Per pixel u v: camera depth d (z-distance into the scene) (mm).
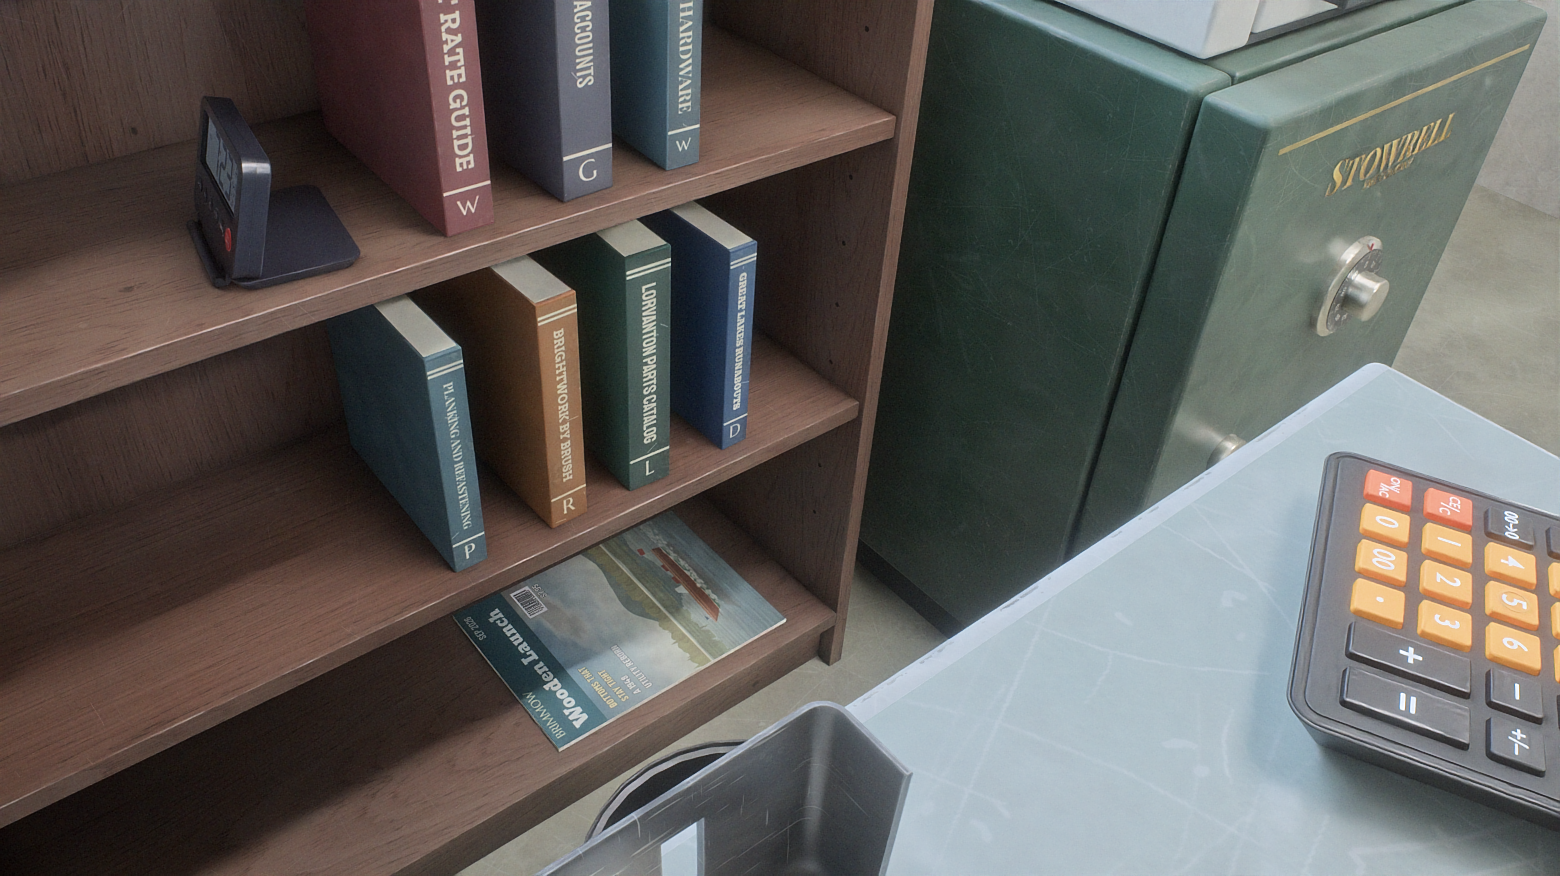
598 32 747
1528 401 1858
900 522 1347
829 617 1291
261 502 964
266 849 1032
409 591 899
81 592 876
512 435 950
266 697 832
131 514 943
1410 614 382
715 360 1005
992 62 1002
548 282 854
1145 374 1000
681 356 1045
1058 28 945
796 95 963
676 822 270
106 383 638
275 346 972
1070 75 945
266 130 857
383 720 1147
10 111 756
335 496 975
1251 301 975
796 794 301
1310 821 346
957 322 1154
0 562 893
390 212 775
